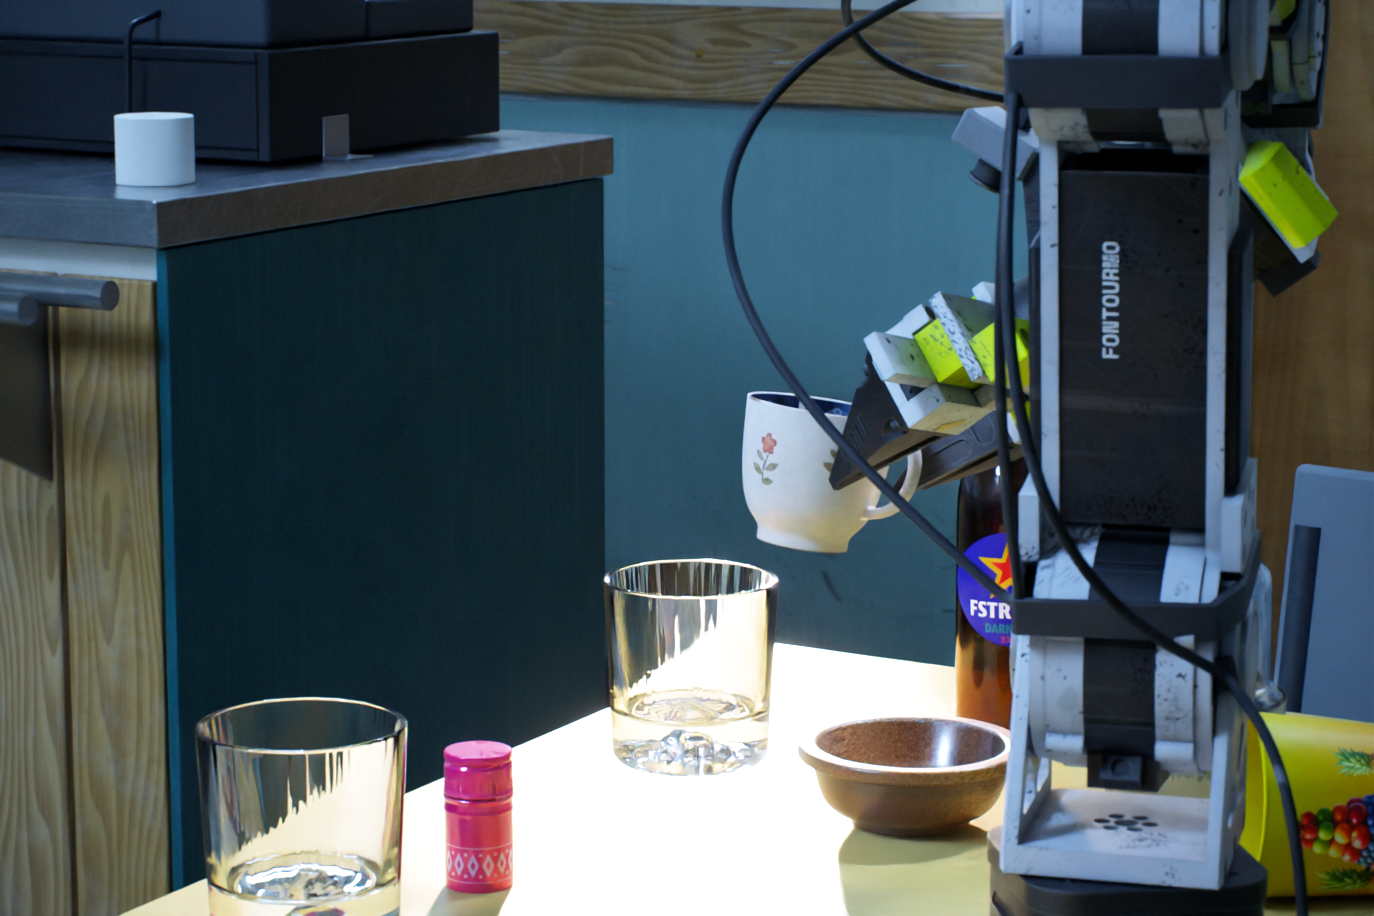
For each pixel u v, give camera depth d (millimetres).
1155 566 1167
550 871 1481
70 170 3030
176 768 2875
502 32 4481
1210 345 1143
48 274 2863
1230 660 1154
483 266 3216
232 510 2906
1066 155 1155
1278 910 1428
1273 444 4148
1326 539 2150
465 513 3227
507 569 3302
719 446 4439
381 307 3074
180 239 2805
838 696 1786
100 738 2913
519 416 3296
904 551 4326
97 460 2866
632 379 4490
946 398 1372
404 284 3103
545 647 3377
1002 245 1072
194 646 2876
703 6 4328
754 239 4365
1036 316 1159
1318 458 4122
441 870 1483
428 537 3175
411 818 1562
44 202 2831
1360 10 4009
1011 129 1086
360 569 3082
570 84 4441
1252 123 1381
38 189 2864
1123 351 1153
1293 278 1375
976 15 4138
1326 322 4090
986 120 1404
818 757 1526
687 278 4424
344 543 3056
